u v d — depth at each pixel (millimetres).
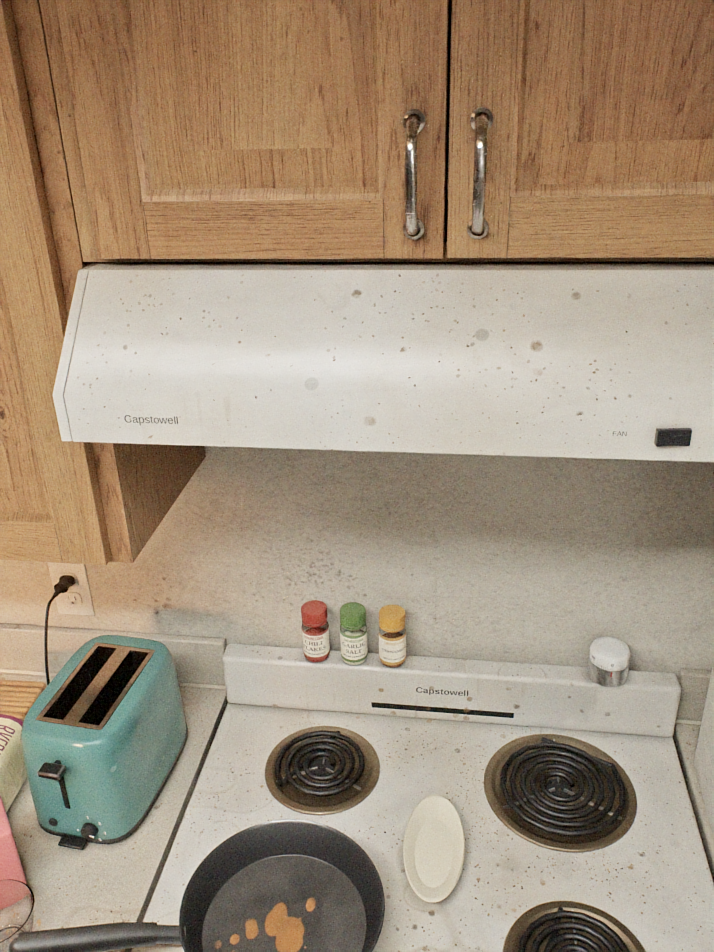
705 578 1303
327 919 1081
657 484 1245
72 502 1002
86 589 1485
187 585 1454
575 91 735
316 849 1164
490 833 1214
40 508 1022
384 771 1326
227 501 1367
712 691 1213
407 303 805
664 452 755
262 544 1394
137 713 1210
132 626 1513
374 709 1431
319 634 1380
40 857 1202
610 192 767
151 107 797
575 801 1261
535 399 756
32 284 887
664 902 1107
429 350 785
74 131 830
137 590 1475
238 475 1342
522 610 1377
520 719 1395
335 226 815
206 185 823
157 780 1281
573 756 1325
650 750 1348
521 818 1229
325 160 793
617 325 770
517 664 1390
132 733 1195
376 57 747
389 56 743
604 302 779
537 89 743
